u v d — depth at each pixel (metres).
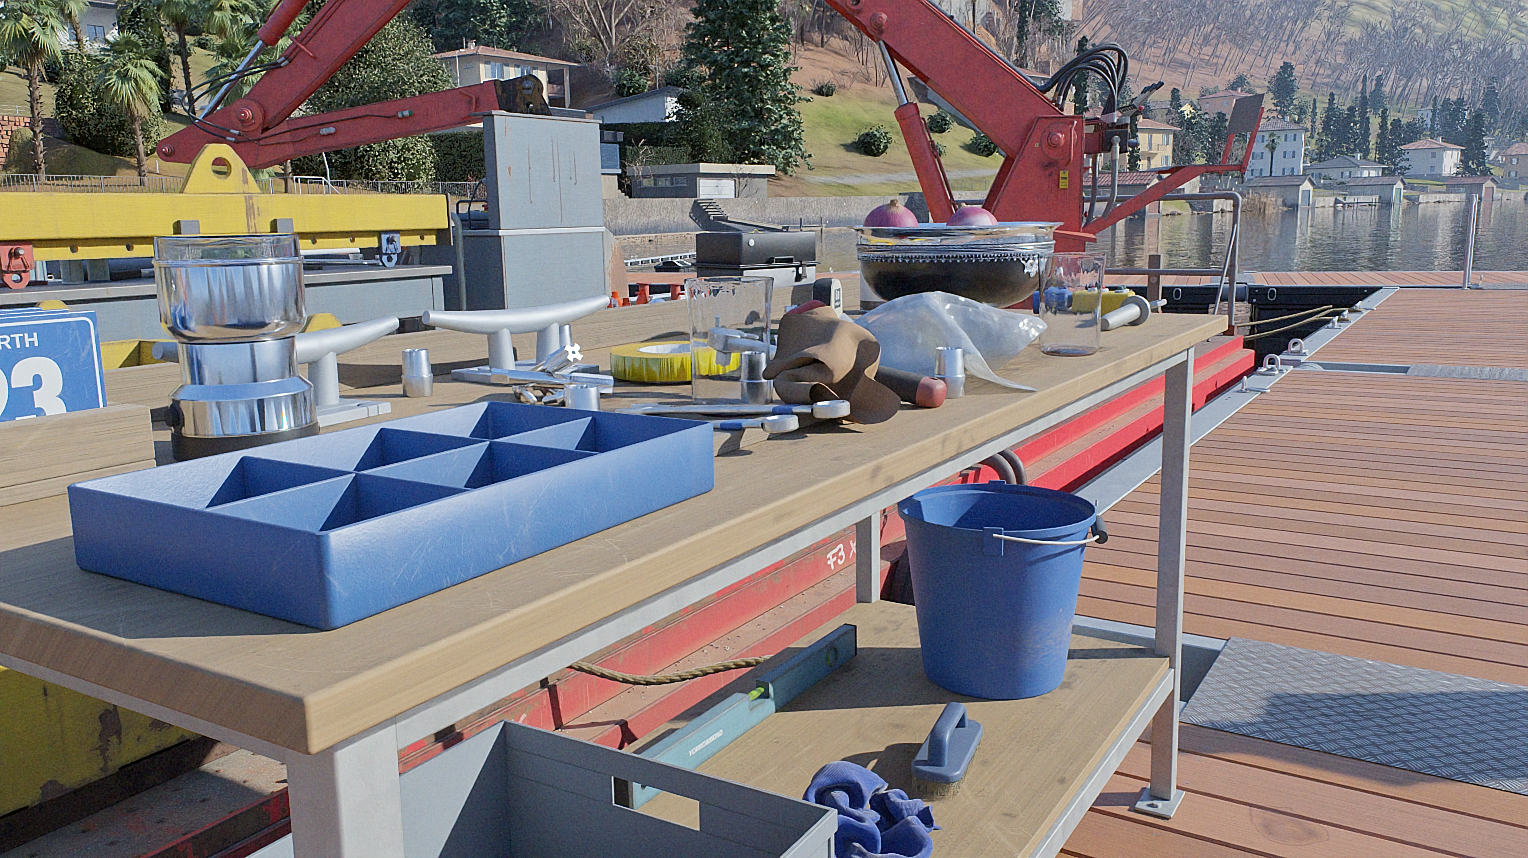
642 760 1.223
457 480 0.705
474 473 0.716
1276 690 2.396
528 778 1.315
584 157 4.714
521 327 1.289
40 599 0.573
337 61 7.638
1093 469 5.403
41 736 1.830
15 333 0.784
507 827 1.338
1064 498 1.893
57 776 1.855
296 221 3.726
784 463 0.841
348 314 3.901
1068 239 7.617
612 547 0.639
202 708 0.485
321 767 0.516
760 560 0.802
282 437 0.891
